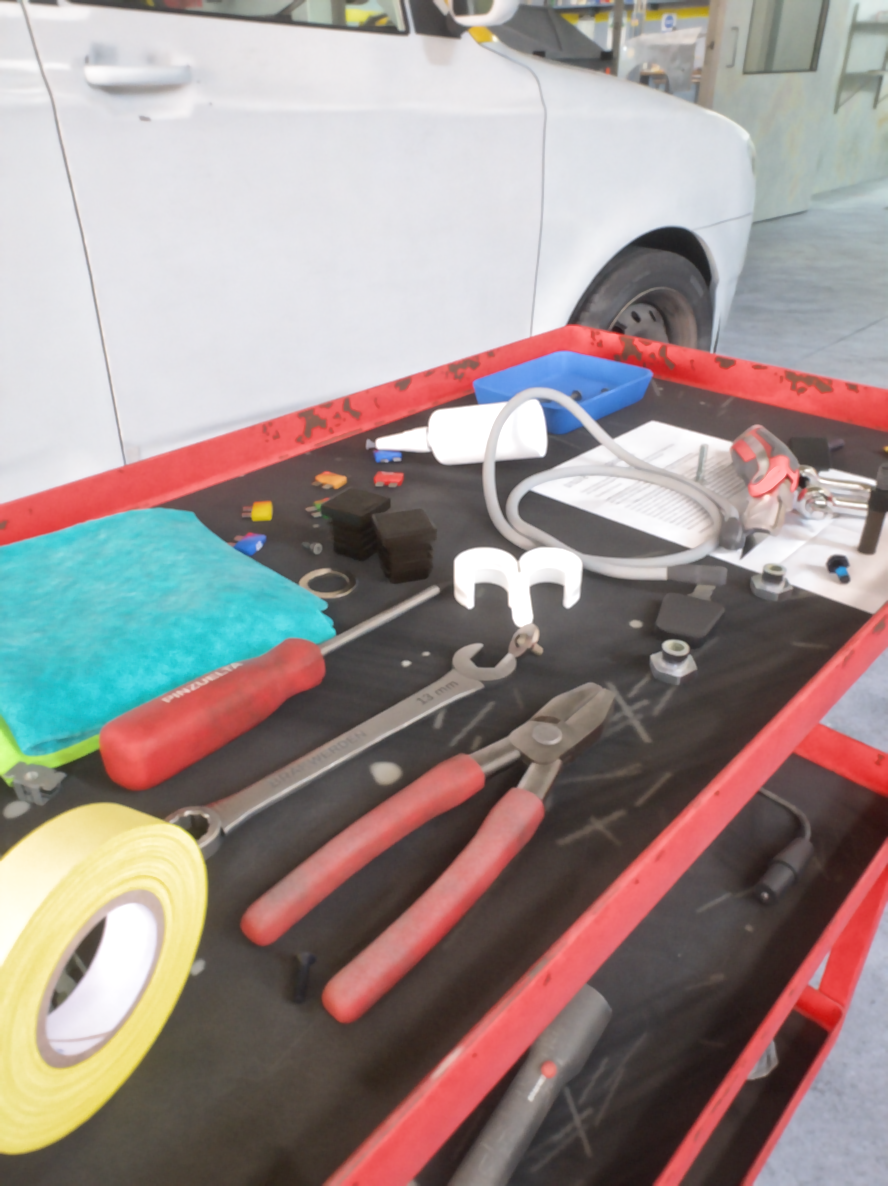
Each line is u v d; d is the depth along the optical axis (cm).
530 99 188.3
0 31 128.3
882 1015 112.4
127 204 144.2
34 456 154.3
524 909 29.7
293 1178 22.7
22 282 139.9
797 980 59.7
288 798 34.3
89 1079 23.4
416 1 168.7
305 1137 23.5
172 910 25.3
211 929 29.2
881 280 480.5
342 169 165.7
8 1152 21.2
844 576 47.5
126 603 42.8
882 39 773.6
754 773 33.3
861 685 171.1
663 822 33.1
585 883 30.6
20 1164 23.1
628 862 31.4
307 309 173.5
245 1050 25.6
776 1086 90.8
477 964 27.9
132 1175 22.8
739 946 66.4
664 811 33.6
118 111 139.0
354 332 183.1
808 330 394.9
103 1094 24.1
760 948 66.2
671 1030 60.7
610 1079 57.9
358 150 166.4
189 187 149.4
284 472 61.8
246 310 165.4
